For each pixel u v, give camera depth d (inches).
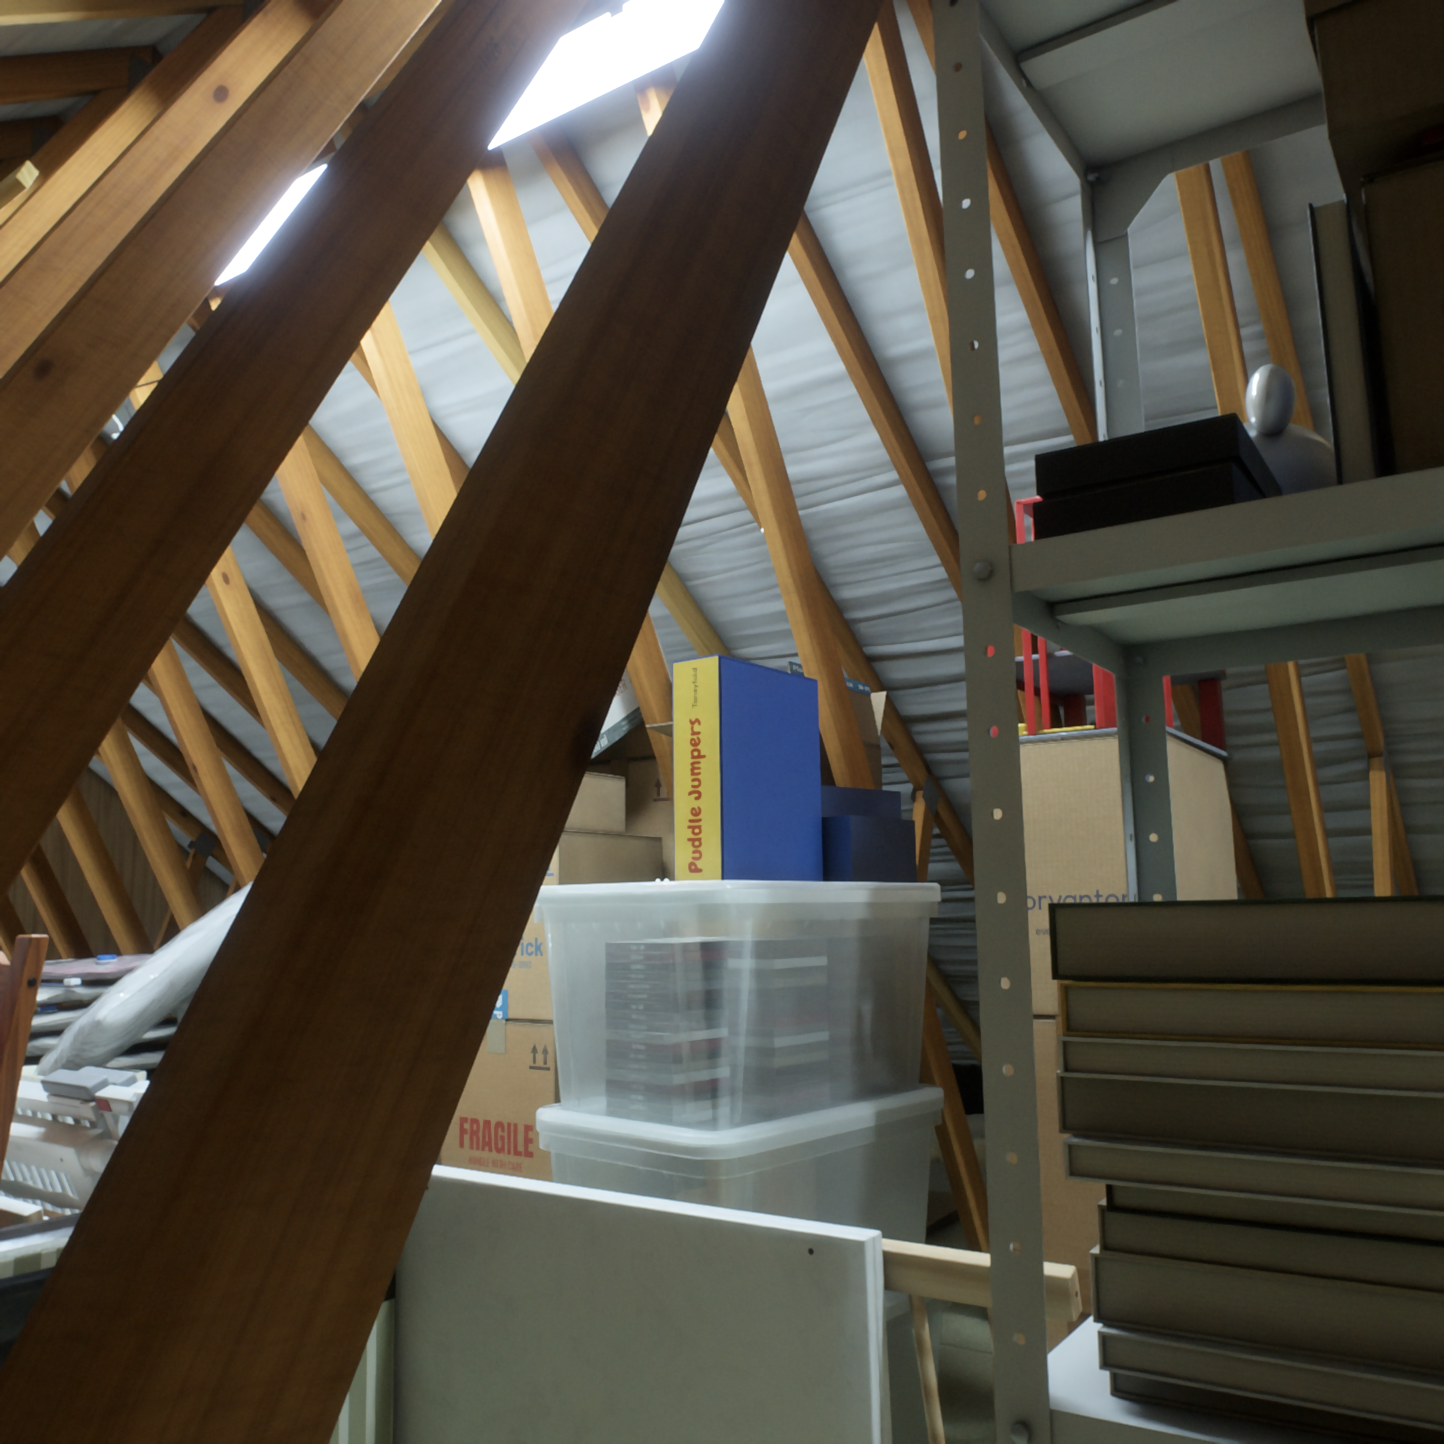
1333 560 31.33
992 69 83.53
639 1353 52.54
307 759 127.87
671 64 81.69
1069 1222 64.52
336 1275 14.08
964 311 31.19
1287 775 76.57
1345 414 26.60
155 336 48.13
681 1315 51.51
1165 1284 27.09
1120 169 43.59
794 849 75.00
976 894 29.18
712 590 131.96
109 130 81.38
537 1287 56.02
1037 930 67.45
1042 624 34.79
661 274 21.67
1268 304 86.62
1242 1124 25.63
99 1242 12.57
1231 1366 25.75
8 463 42.87
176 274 49.16
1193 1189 25.43
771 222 25.22
